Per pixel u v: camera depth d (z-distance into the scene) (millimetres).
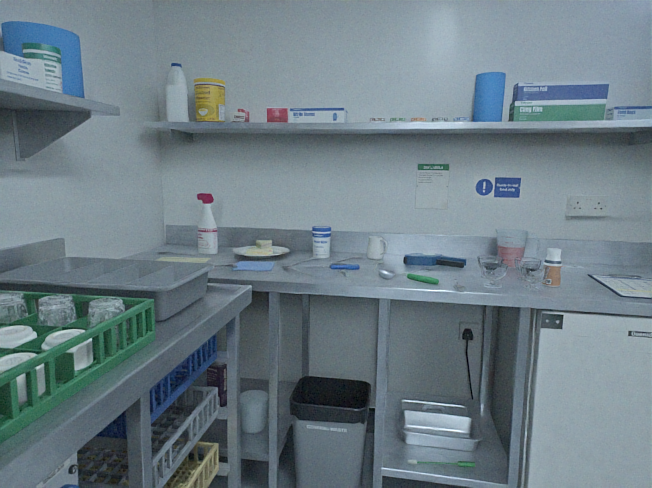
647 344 1425
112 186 1905
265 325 2316
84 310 1225
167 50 2182
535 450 1532
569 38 1902
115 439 1026
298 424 1729
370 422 2299
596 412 1481
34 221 1519
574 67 1915
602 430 1487
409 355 2217
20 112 1428
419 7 1974
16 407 701
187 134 2163
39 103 1248
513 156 2003
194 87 2018
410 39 1999
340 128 1850
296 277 1642
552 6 1895
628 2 1852
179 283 1223
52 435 677
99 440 1033
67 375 834
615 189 1959
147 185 2160
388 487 1893
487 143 2012
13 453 630
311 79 2093
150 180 2184
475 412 2044
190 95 2197
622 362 1445
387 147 2084
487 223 2064
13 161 1432
